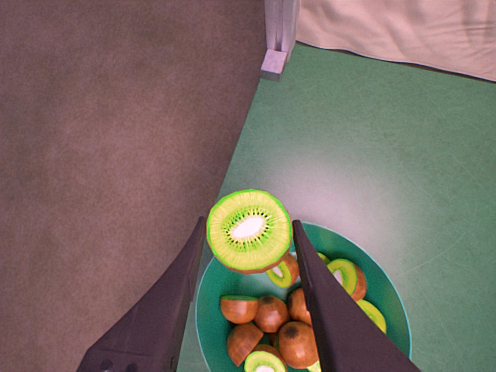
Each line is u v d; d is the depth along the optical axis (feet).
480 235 1.355
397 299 1.088
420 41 1.372
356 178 1.531
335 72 1.646
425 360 1.331
